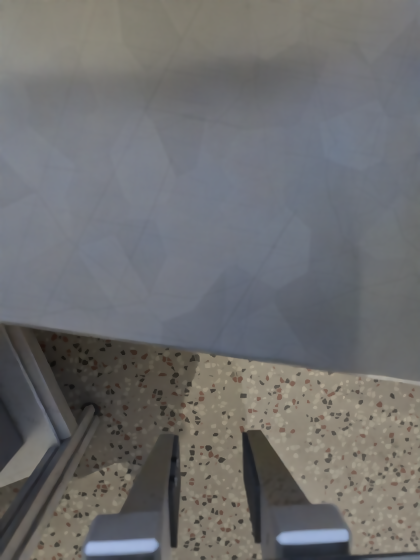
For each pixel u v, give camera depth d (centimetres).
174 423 76.6
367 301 10.7
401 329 10.8
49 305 10.5
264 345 10.8
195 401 76.1
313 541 8.9
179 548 80.3
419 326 10.8
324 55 9.8
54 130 9.9
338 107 10.0
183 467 77.9
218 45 9.7
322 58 9.8
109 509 78.7
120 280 10.4
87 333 10.6
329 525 9.1
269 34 9.7
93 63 9.7
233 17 9.6
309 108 10.0
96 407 74.8
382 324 10.8
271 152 10.1
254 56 9.8
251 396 76.3
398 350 10.9
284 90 9.9
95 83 9.7
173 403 76.1
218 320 10.6
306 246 10.4
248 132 10.0
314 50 9.8
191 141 10.0
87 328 10.6
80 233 10.2
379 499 80.0
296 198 10.3
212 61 9.7
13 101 9.7
